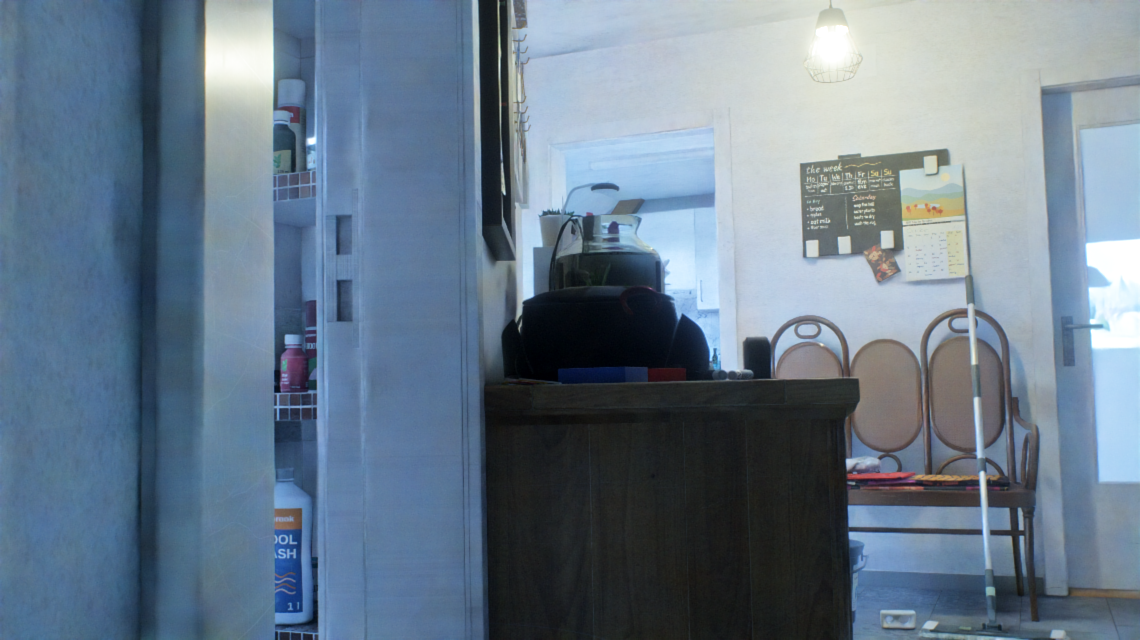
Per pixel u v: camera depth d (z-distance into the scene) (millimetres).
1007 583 4360
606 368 1325
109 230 291
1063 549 4280
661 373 1433
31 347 247
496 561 1290
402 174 1228
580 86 5212
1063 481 4411
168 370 302
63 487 261
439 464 1206
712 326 8985
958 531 3947
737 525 1293
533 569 1289
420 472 1205
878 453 4589
